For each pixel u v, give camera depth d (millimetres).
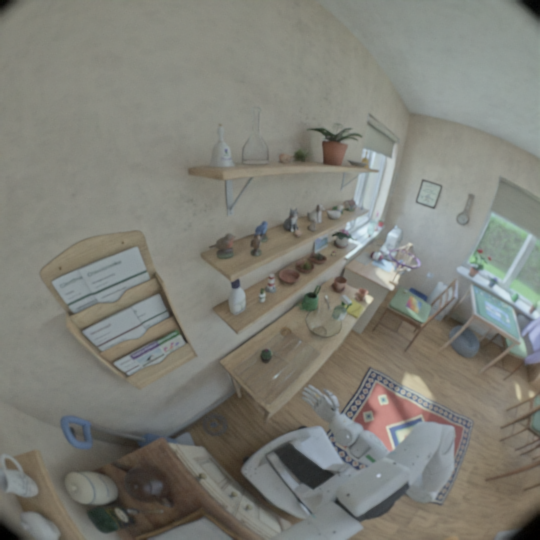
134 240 397
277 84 426
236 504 383
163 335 540
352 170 667
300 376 846
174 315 534
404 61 530
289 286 831
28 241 214
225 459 905
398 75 731
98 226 325
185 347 614
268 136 518
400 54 476
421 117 1366
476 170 1198
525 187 786
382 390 1331
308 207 857
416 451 209
